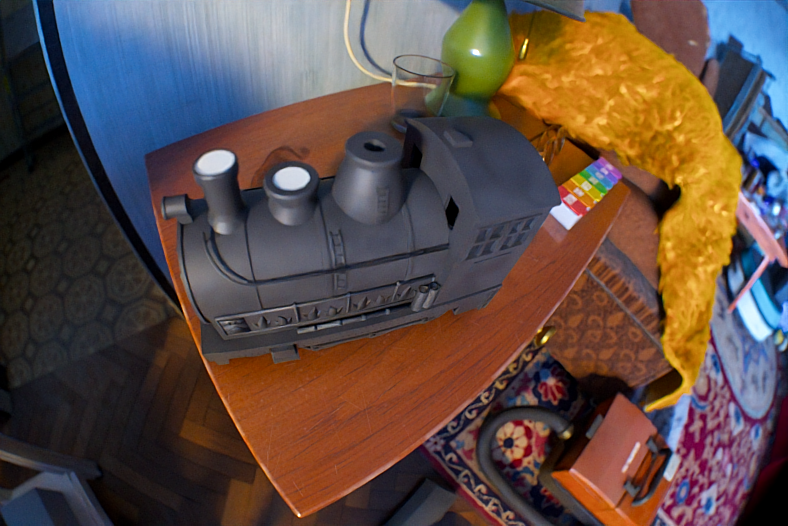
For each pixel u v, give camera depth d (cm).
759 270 62.4
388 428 17.3
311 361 20.2
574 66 47.1
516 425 62.6
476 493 50.3
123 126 34.8
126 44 28.3
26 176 109.2
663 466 27.7
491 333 22.5
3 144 104.6
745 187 69.8
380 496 51.0
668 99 33.2
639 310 46.7
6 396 38.5
